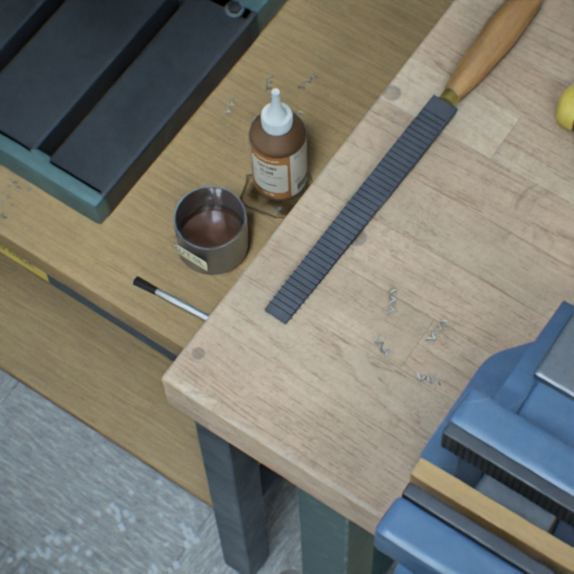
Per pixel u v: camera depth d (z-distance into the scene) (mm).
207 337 1026
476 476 921
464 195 1069
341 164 1082
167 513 1910
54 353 1772
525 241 1053
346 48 1414
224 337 1026
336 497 991
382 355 1018
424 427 995
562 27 1129
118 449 1948
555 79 1110
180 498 1918
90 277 1316
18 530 1904
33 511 1915
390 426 996
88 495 1922
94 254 1326
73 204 1330
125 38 1380
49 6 1411
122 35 1381
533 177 1075
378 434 994
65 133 1364
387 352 1014
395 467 984
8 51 1391
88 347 1774
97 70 1365
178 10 1393
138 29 1384
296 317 1031
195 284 1311
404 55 1409
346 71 1403
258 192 1349
